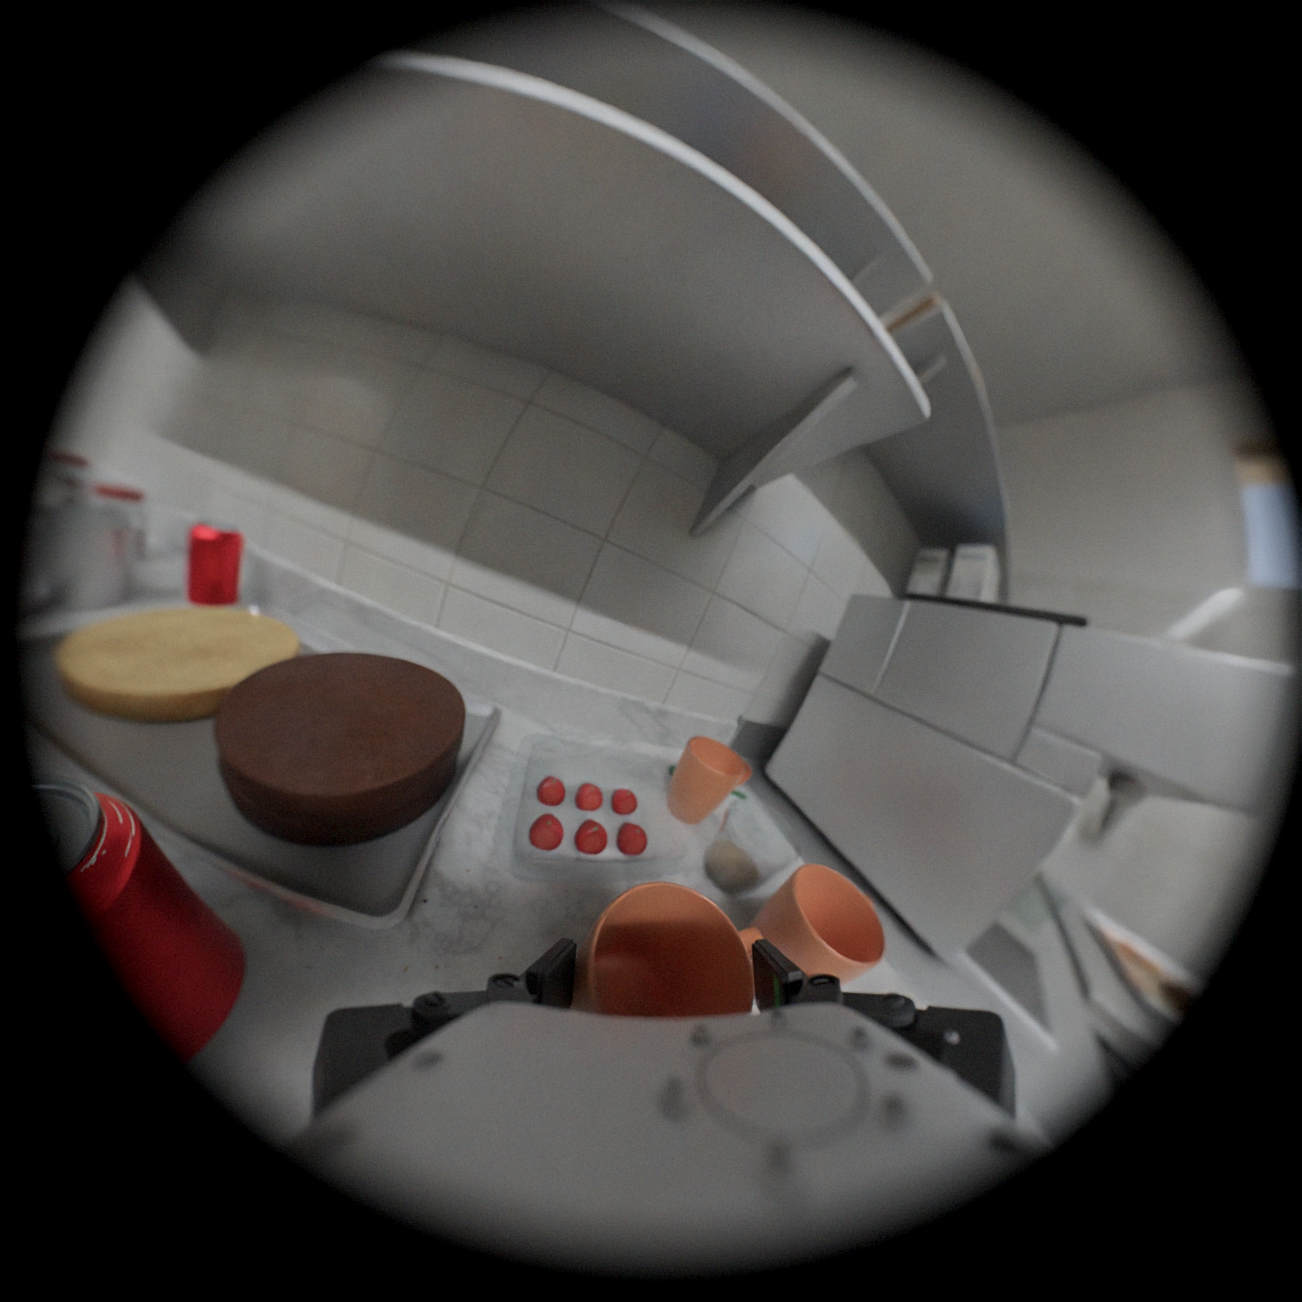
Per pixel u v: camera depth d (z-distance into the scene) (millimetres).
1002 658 163
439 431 220
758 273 83
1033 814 88
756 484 368
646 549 356
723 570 402
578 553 328
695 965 79
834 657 399
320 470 163
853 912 105
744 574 416
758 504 392
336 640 215
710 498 331
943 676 225
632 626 378
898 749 248
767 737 507
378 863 79
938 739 207
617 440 302
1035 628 133
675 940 94
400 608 260
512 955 77
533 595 322
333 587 203
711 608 411
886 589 578
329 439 156
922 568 518
